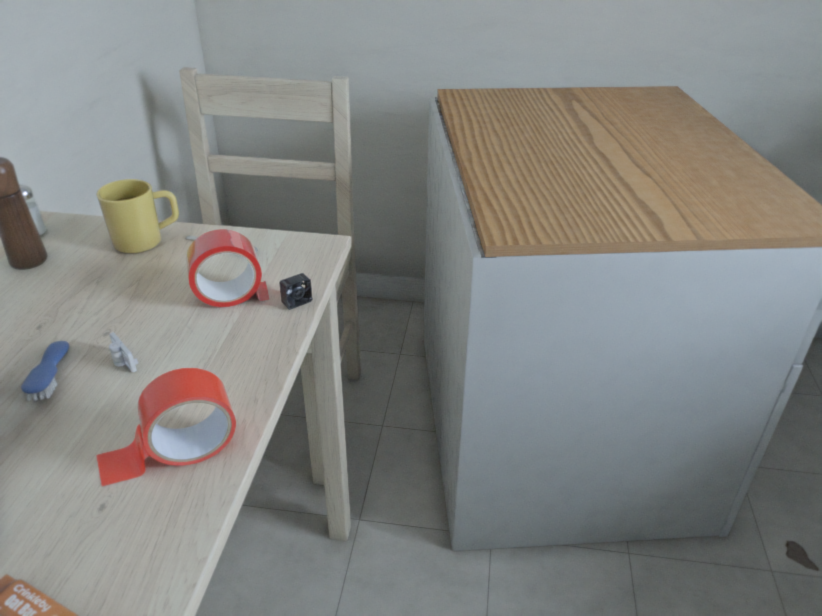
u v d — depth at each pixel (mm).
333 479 1423
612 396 1280
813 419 1879
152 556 651
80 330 933
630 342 1206
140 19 1593
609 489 1437
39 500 702
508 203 1188
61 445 763
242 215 2220
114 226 1066
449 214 1360
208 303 969
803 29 1691
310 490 1655
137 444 748
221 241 938
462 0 1759
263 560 1498
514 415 1289
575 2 1726
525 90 1686
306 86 1511
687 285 1143
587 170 1304
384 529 1568
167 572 637
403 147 2011
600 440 1347
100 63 1453
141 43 1607
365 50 1865
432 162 1667
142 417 705
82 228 1162
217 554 667
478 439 1320
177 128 1823
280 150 2070
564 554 1521
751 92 1792
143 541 664
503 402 1268
